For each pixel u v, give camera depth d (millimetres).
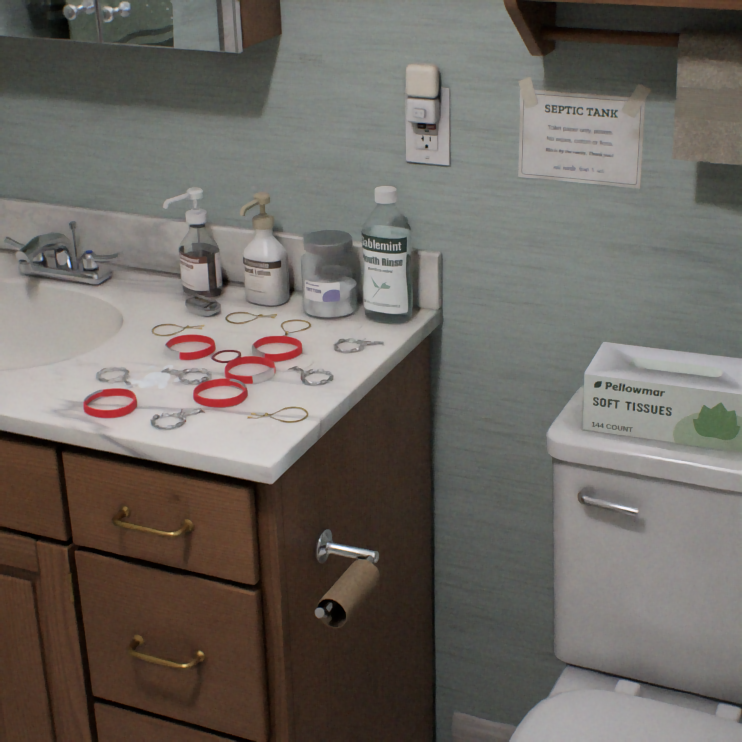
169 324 2130
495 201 2073
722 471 1843
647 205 1980
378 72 2072
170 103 2240
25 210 2416
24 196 2434
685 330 2028
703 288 1993
